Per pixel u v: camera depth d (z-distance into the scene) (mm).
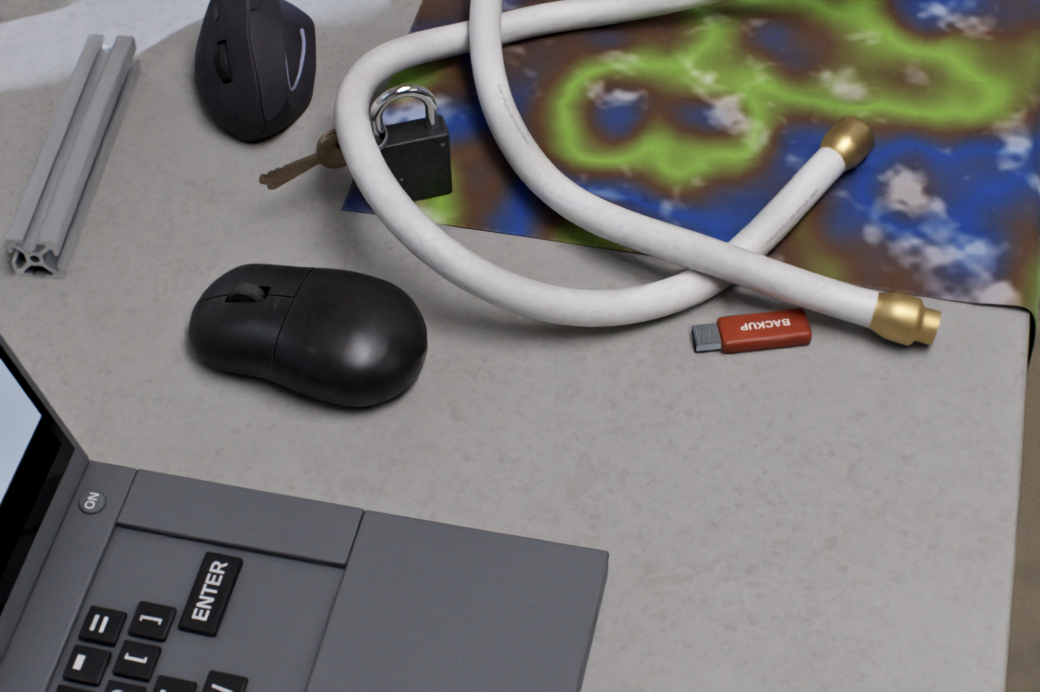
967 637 765
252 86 938
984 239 910
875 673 755
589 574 768
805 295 860
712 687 753
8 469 754
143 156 962
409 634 751
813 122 968
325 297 843
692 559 794
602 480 822
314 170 953
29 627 755
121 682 739
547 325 881
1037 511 1723
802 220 922
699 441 835
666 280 875
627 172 946
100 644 754
